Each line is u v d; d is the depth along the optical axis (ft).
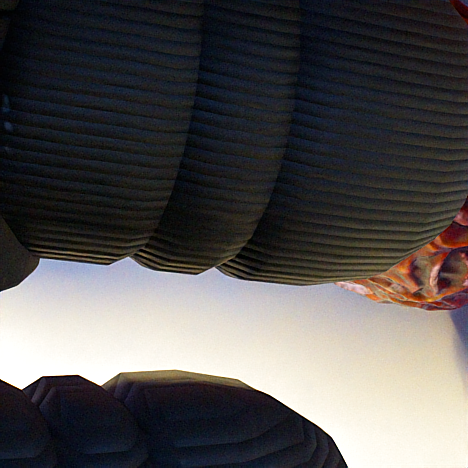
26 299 0.569
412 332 0.417
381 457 0.406
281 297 0.464
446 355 0.404
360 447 0.413
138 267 0.525
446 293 0.349
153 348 0.500
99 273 0.541
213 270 0.494
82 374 0.523
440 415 0.396
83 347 0.529
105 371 0.514
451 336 0.406
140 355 0.503
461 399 0.393
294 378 0.445
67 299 0.549
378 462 0.406
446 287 0.346
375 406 0.416
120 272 0.532
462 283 0.345
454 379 0.398
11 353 0.561
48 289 0.561
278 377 0.450
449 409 0.395
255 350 0.463
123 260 0.533
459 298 0.365
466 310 0.406
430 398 0.402
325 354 0.439
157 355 0.497
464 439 0.387
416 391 0.407
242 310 0.475
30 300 0.567
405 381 0.411
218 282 0.490
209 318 0.485
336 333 0.440
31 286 0.570
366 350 0.428
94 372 0.518
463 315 0.406
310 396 0.436
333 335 0.440
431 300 0.353
